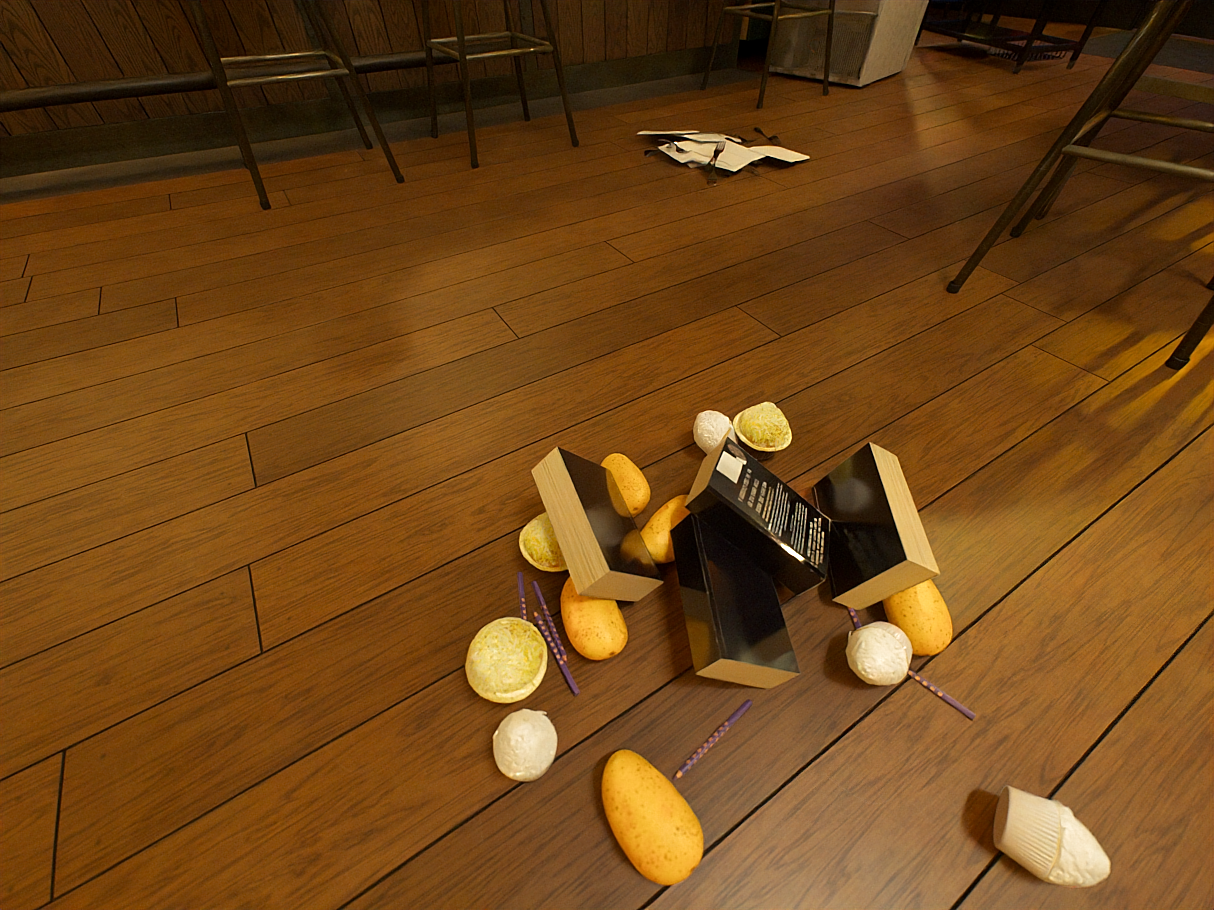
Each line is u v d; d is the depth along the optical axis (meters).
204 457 0.792
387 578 0.647
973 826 0.470
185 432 0.831
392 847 0.461
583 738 0.521
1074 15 3.295
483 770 0.502
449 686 0.556
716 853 0.456
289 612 0.616
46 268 1.206
